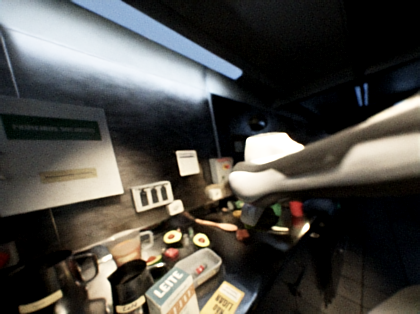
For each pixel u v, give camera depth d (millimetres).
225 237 684
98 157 525
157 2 635
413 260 1211
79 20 623
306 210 895
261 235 669
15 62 499
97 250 598
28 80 516
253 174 178
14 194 397
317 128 3498
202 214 973
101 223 629
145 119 782
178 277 324
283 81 1502
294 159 126
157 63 850
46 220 524
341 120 3443
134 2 569
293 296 578
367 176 87
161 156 829
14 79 497
